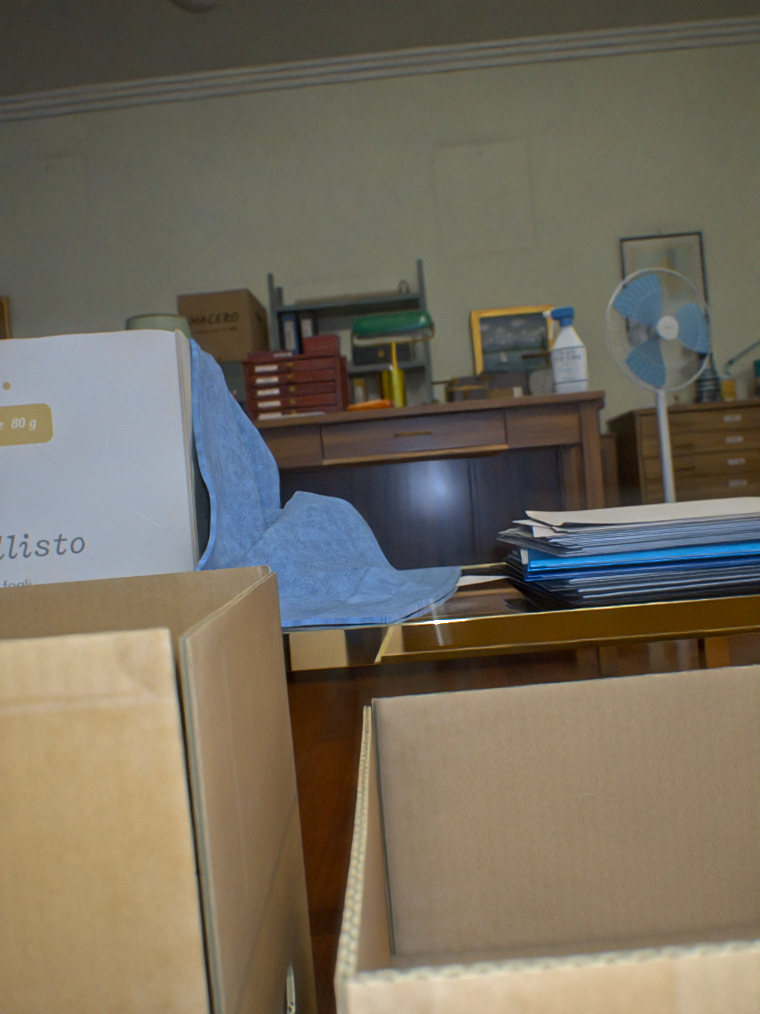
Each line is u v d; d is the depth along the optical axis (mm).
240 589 590
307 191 5674
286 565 762
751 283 5548
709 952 218
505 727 529
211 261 5709
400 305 5465
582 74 5581
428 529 2948
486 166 5618
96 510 692
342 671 2773
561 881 533
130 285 5737
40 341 688
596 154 5584
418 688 2439
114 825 306
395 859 533
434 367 5650
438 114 5628
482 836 532
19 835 305
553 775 531
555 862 533
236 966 339
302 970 540
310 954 582
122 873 306
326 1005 931
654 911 534
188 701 312
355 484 2958
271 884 447
